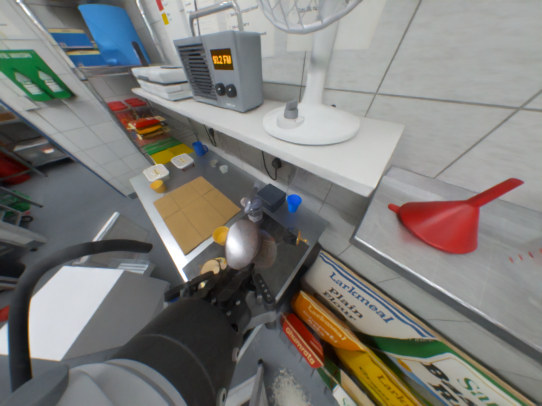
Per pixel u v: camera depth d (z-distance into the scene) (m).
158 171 0.875
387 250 0.236
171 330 0.079
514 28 0.177
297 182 0.643
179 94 0.468
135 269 1.061
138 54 0.628
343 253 0.716
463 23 0.196
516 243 0.237
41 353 0.585
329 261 0.635
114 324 0.762
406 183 0.349
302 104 0.254
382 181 0.358
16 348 0.063
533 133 0.207
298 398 0.807
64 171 2.566
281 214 0.670
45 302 0.710
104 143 1.525
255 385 0.634
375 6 0.236
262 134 0.263
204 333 0.084
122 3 0.795
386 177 0.368
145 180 0.893
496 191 0.186
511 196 0.253
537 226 0.249
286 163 0.608
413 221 0.257
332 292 0.689
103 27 0.639
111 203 1.954
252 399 0.535
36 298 0.723
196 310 0.094
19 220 1.637
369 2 0.238
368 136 0.242
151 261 1.378
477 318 0.186
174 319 0.086
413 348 0.521
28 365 0.066
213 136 0.939
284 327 0.705
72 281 0.773
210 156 1.075
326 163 0.189
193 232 0.610
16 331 0.063
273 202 0.630
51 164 2.759
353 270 0.743
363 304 0.584
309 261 1.093
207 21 0.478
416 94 0.261
